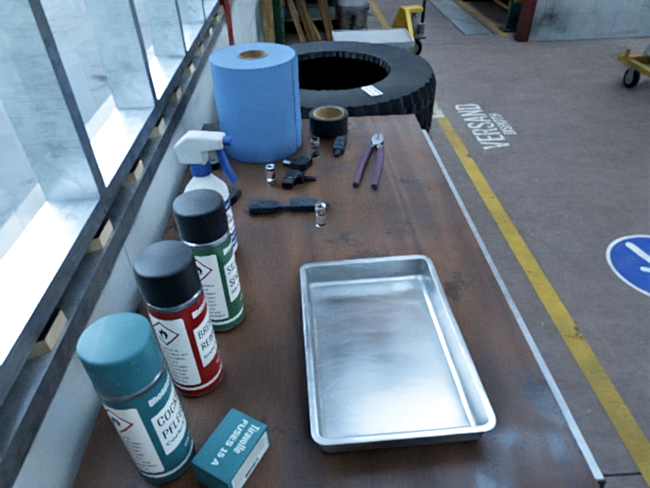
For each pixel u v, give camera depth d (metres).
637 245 2.284
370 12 6.165
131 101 0.979
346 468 0.539
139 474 0.540
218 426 0.540
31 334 0.523
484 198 2.644
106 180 0.751
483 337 0.683
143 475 0.523
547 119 3.439
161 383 0.453
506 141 3.183
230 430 0.536
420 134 1.209
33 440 0.495
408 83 1.454
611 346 1.814
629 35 4.960
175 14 1.204
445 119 3.486
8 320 0.517
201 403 0.610
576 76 4.113
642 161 2.921
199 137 0.714
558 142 3.151
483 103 3.703
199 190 0.617
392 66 1.612
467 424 0.574
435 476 0.529
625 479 1.423
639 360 1.760
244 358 0.665
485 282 0.773
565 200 2.608
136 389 0.429
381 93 1.386
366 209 0.949
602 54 4.562
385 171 1.066
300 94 1.415
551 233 2.379
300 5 4.690
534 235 2.370
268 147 1.089
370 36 3.753
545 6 4.753
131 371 0.415
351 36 3.769
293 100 1.075
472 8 6.178
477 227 2.435
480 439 0.562
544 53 4.635
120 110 0.976
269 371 0.647
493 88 3.946
